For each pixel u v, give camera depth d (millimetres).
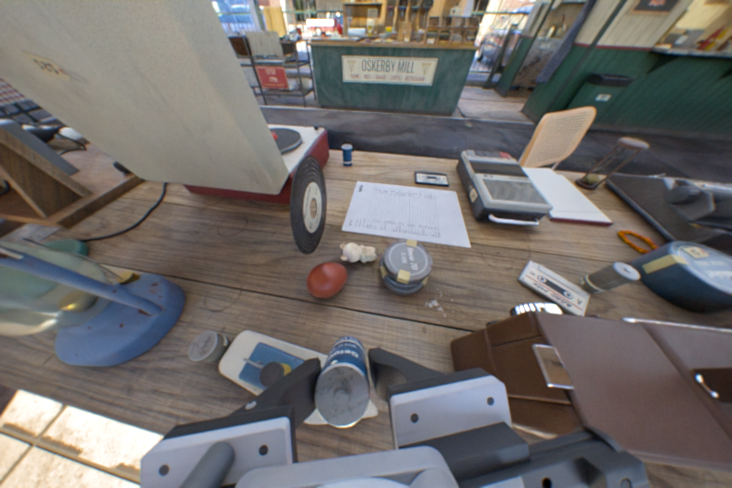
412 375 89
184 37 163
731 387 100
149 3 146
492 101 3768
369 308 301
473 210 439
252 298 311
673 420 98
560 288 314
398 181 535
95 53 184
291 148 436
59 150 668
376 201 475
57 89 228
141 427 212
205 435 55
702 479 186
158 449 52
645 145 417
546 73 2744
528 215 393
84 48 182
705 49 1991
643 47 2133
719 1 2925
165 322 267
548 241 393
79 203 434
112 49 179
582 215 430
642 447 92
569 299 302
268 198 446
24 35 179
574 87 2517
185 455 51
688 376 112
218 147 270
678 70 2217
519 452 53
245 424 57
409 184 526
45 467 670
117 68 194
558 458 53
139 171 358
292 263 356
